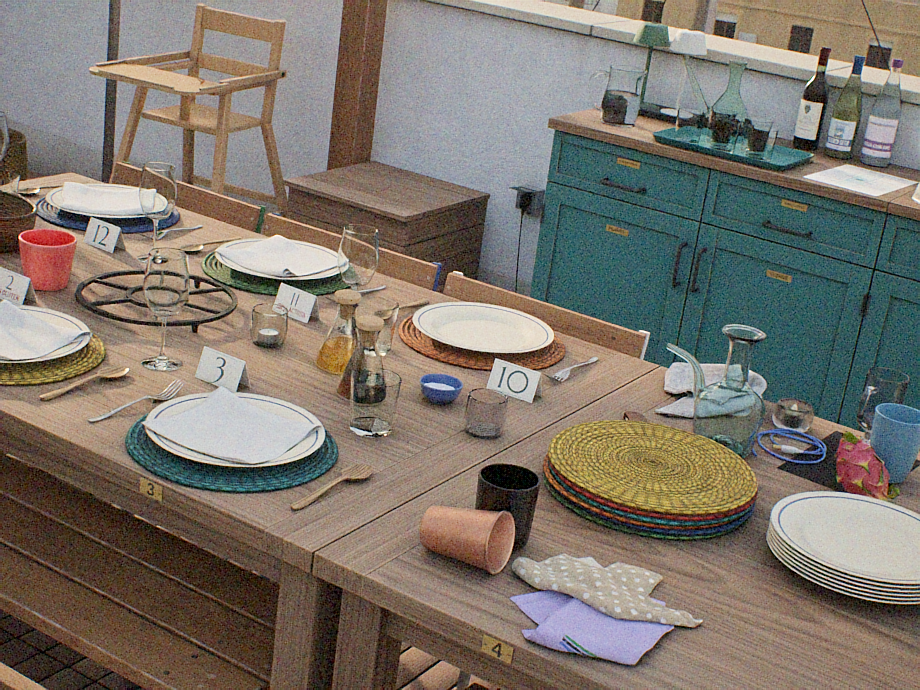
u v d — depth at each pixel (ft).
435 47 16.508
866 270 12.693
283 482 7.007
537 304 9.782
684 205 13.536
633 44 15.138
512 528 6.542
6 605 7.628
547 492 7.295
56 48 19.884
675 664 5.939
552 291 14.543
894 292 12.600
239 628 7.602
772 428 8.443
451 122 16.619
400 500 7.019
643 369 9.100
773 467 7.921
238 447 7.195
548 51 15.725
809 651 6.161
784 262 13.093
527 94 15.988
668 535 6.957
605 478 7.137
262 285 9.654
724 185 13.272
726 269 13.449
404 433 7.758
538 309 9.780
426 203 15.375
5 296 8.896
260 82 16.665
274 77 16.757
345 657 6.693
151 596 7.790
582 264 14.282
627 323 14.154
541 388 8.434
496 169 16.429
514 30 15.897
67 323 8.422
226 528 6.720
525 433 7.950
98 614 7.566
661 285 13.857
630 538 6.935
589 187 14.015
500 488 6.508
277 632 6.904
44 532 8.289
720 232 13.370
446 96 16.576
